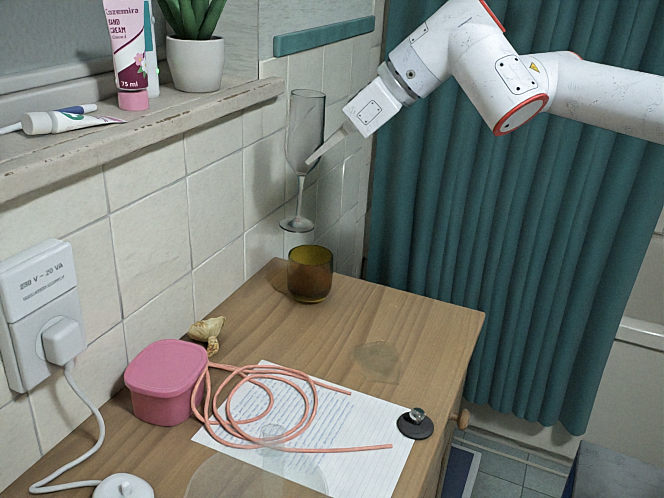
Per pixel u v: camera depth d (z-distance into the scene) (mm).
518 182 1398
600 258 1400
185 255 872
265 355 882
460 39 745
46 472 670
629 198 1335
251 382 823
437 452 915
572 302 1464
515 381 1636
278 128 1052
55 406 694
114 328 761
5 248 577
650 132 700
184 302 900
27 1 685
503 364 1618
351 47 1280
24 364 595
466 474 1613
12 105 664
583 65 756
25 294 576
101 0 785
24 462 668
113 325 757
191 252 887
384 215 1627
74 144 617
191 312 925
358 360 883
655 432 1600
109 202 698
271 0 943
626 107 707
